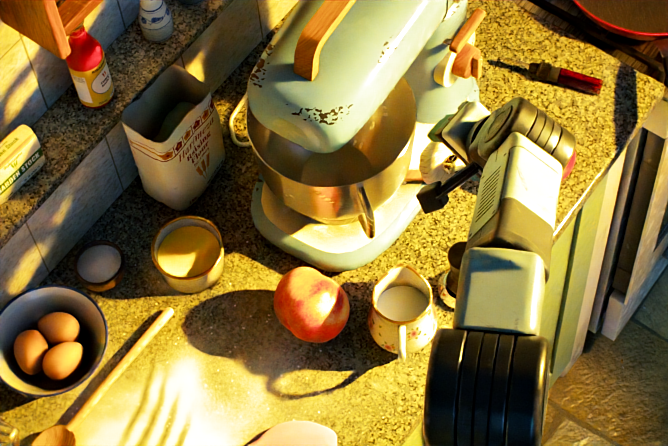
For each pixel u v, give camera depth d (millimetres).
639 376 2758
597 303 2627
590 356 2785
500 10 2078
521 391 1150
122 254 1878
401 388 1803
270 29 2078
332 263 1859
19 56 1731
